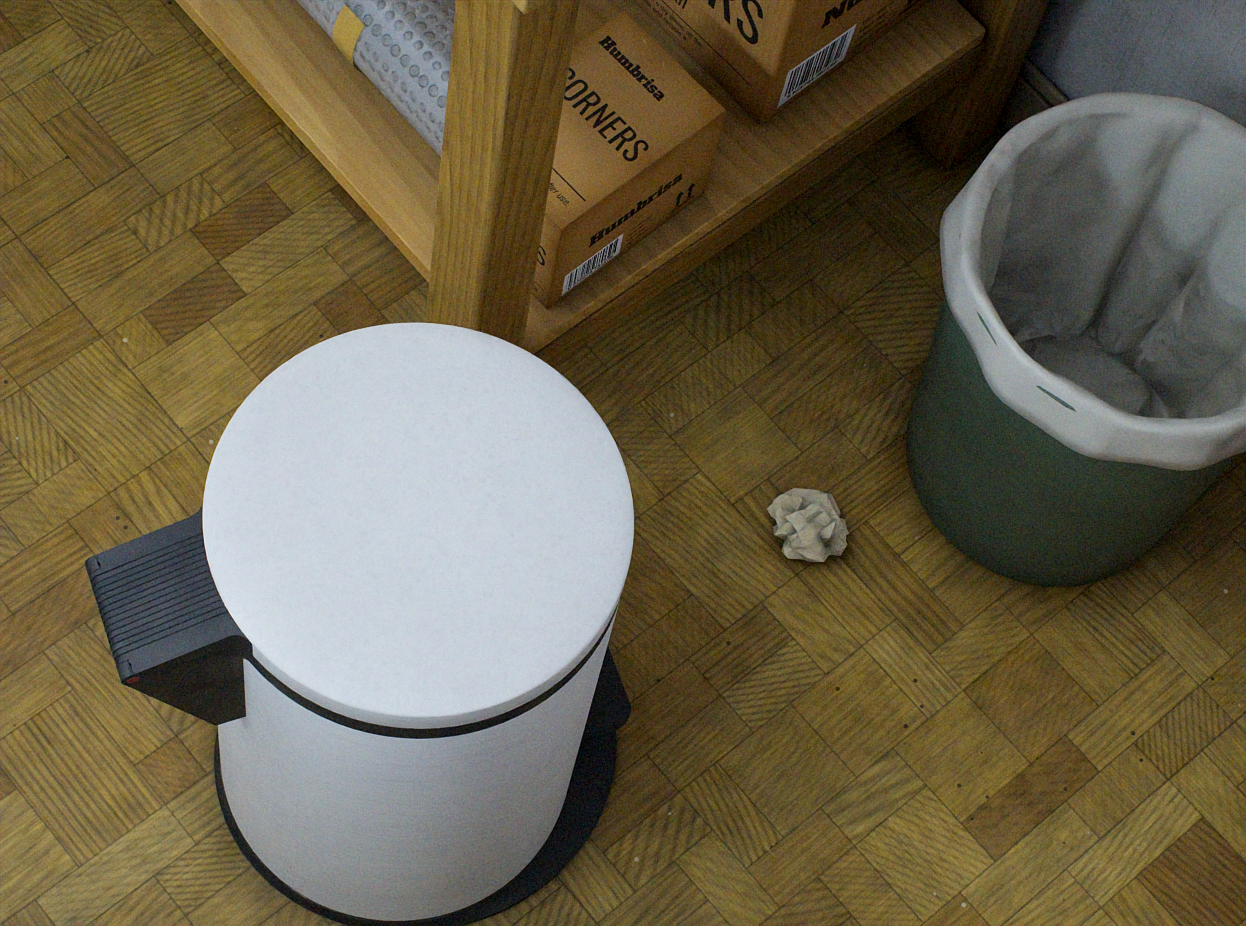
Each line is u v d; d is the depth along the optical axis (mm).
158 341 2096
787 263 2195
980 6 2083
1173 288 2048
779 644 2041
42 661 1967
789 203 2221
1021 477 1931
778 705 2019
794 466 2112
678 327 2156
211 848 1918
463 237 1702
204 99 2200
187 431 2064
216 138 2185
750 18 1941
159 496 2037
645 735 1996
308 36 2011
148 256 2129
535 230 1717
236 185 2167
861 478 2114
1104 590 2094
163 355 2091
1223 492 2146
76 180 2152
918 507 2108
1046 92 2207
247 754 1728
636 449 2102
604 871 1945
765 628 2046
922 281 2202
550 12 1491
